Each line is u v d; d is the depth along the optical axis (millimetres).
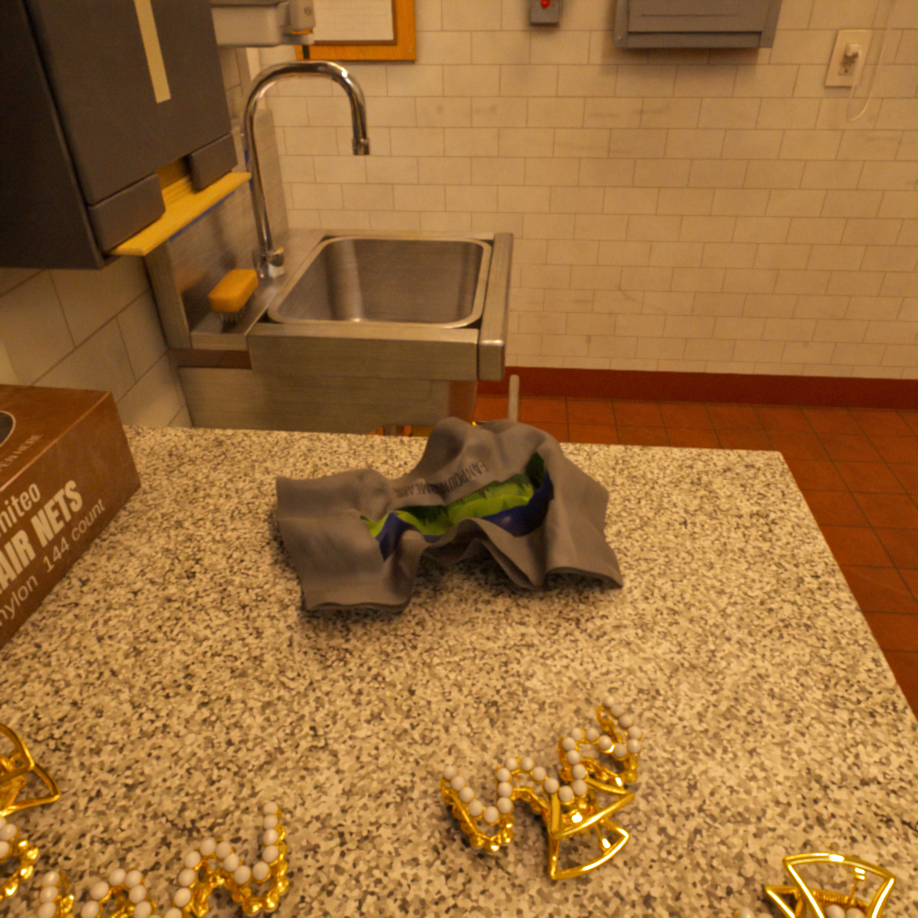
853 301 2142
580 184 2023
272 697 349
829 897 255
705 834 292
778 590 406
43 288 602
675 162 1968
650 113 1905
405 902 272
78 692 353
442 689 352
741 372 2304
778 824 295
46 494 400
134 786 312
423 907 270
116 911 265
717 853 286
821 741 327
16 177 470
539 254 2146
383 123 1979
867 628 382
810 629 382
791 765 317
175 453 528
